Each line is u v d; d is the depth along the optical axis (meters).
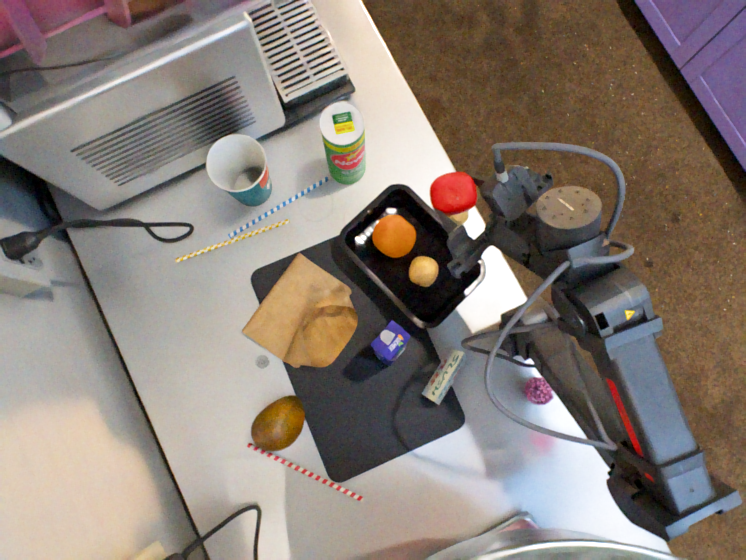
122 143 0.762
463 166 1.792
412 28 1.870
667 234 1.757
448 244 0.639
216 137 0.867
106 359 0.921
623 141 1.807
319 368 0.892
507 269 0.923
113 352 0.960
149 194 0.942
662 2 1.690
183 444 0.876
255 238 0.931
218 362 0.897
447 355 0.888
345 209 0.939
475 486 0.867
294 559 0.849
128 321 0.907
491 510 0.861
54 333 0.803
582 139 1.808
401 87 0.976
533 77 1.843
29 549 0.557
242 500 0.862
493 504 0.863
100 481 0.733
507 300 0.915
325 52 0.914
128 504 0.771
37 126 0.651
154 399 0.887
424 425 0.878
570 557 0.612
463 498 0.864
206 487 0.865
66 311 0.870
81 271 0.996
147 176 0.877
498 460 0.873
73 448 0.711
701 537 1.610
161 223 0.841
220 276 0.920
